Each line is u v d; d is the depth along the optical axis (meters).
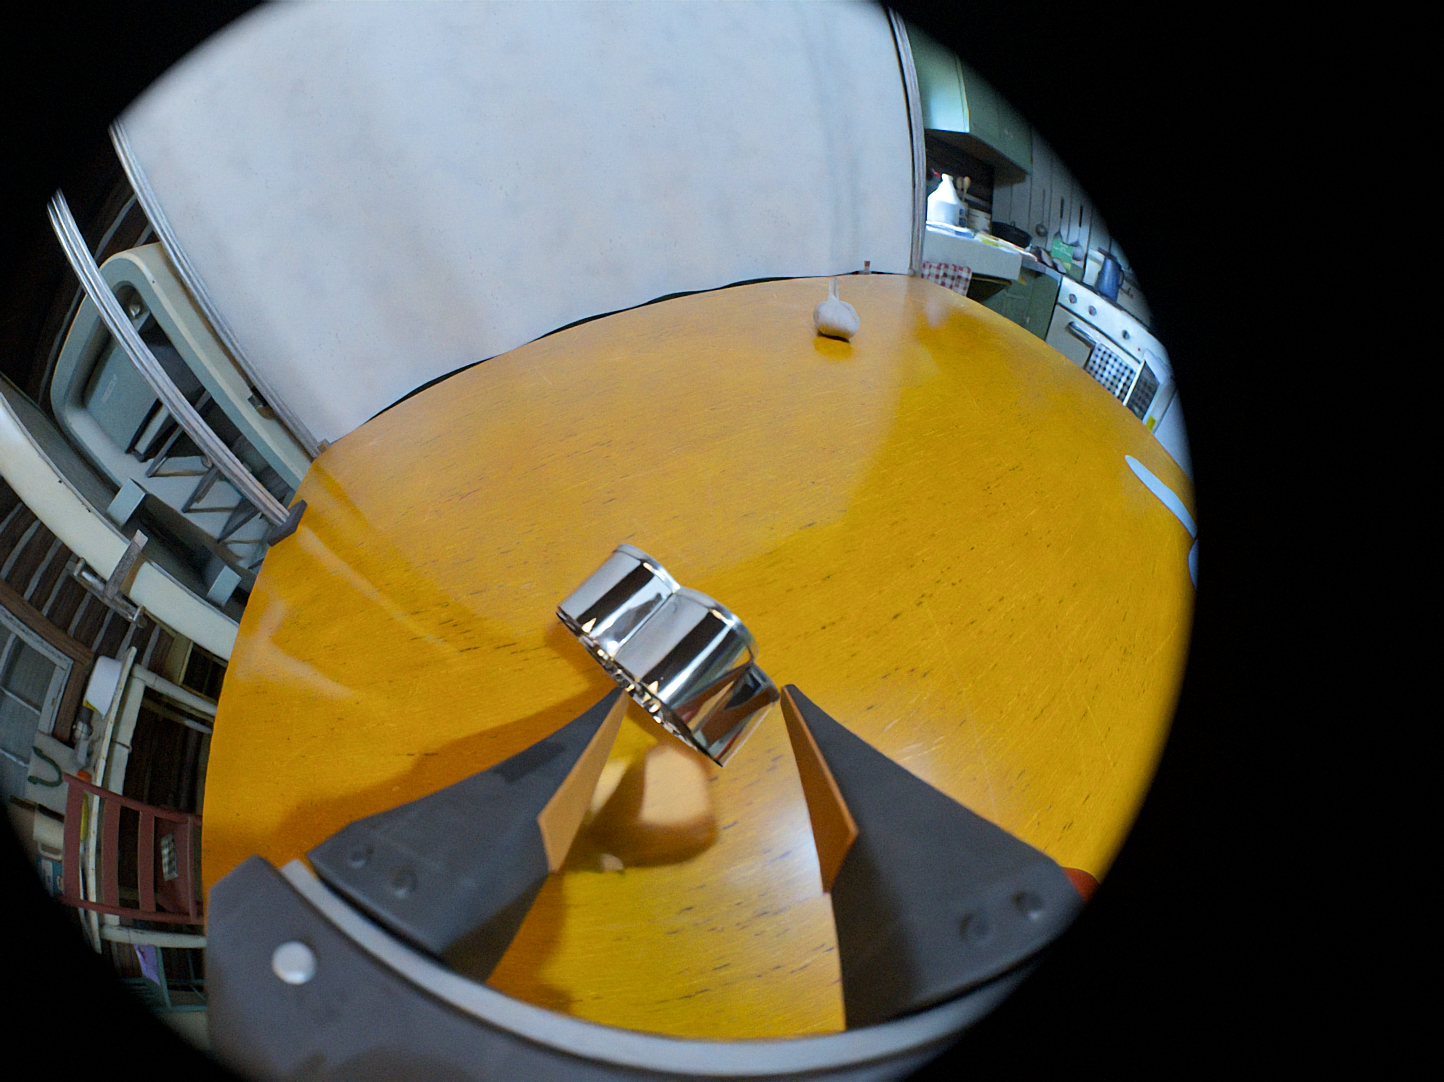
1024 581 0.103
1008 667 0.088
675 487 0.234
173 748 1.001
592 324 0.496
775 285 0.458
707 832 0.112
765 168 0.325
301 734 0.196
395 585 0.258
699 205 0.380
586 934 0.095
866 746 0.055
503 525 0.261
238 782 0.179
